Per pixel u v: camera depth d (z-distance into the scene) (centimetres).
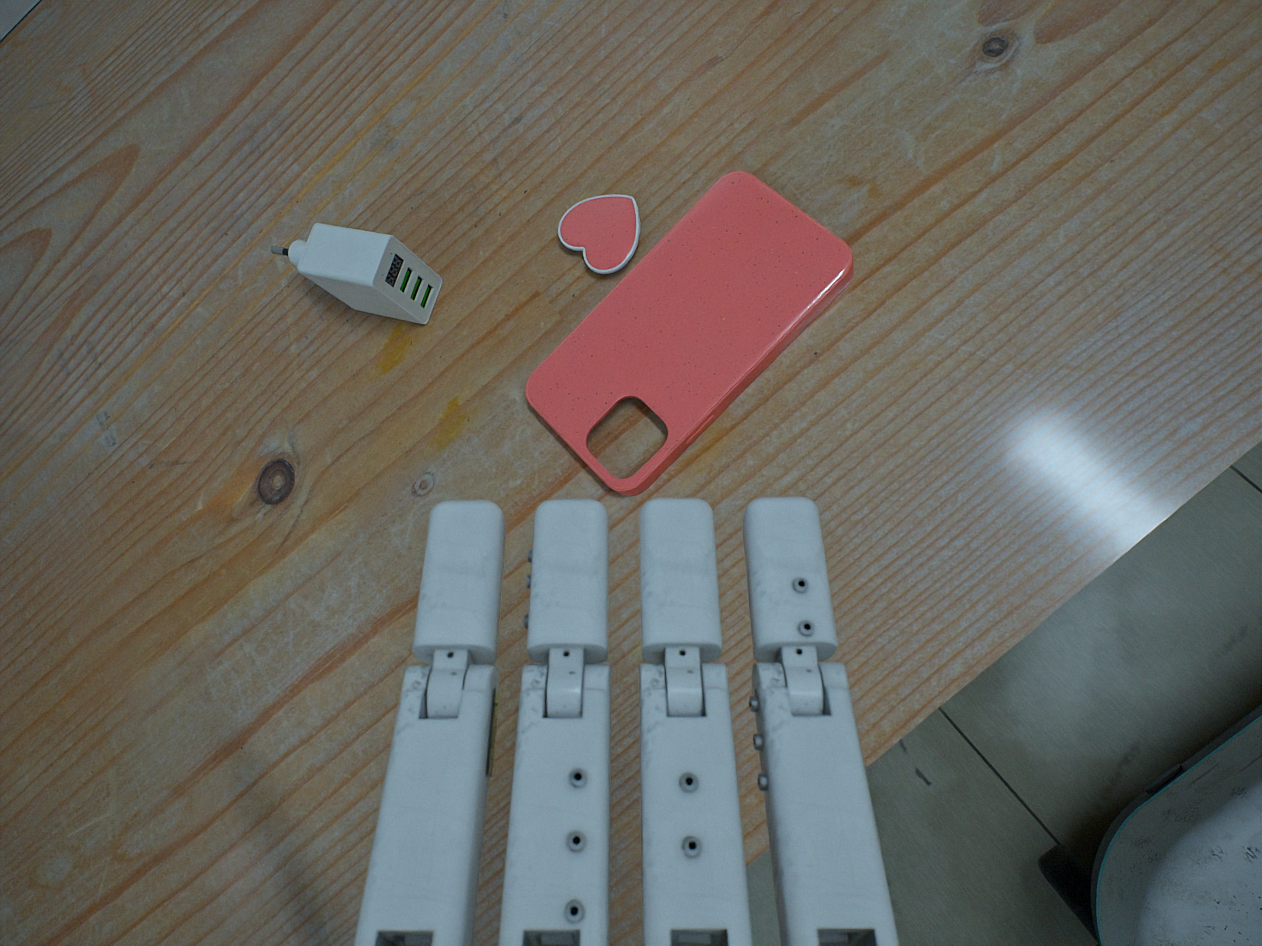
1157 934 59.5
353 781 37.5
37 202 55.7
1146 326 31.7
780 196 36.9
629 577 35.8
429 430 41.0
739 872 11.7
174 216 51.0
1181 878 59.7
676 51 42.0
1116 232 33.0
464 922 11.5
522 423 39.4
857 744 12.9
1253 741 68.0
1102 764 94.4
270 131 50.1
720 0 42.0
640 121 41.7
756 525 15.1
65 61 58.7
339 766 38.0
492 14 46.7
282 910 37.1
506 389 40.2
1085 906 78.1
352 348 43.9
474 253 42.9
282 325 45.9
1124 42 34.8
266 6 53.2
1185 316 31.4
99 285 51.6
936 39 37.6
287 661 40.3
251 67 52.2
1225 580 95.1
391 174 46.1
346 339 44.2
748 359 35.3
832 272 35.1
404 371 42.4
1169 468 30.3
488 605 14.5
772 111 39.4
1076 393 31.9
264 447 44.1
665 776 12.5
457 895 11.5
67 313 51.9
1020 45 36.2
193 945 38.0
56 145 56.6
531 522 38.0
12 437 50.6
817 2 40.1
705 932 11.3
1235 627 93.7
